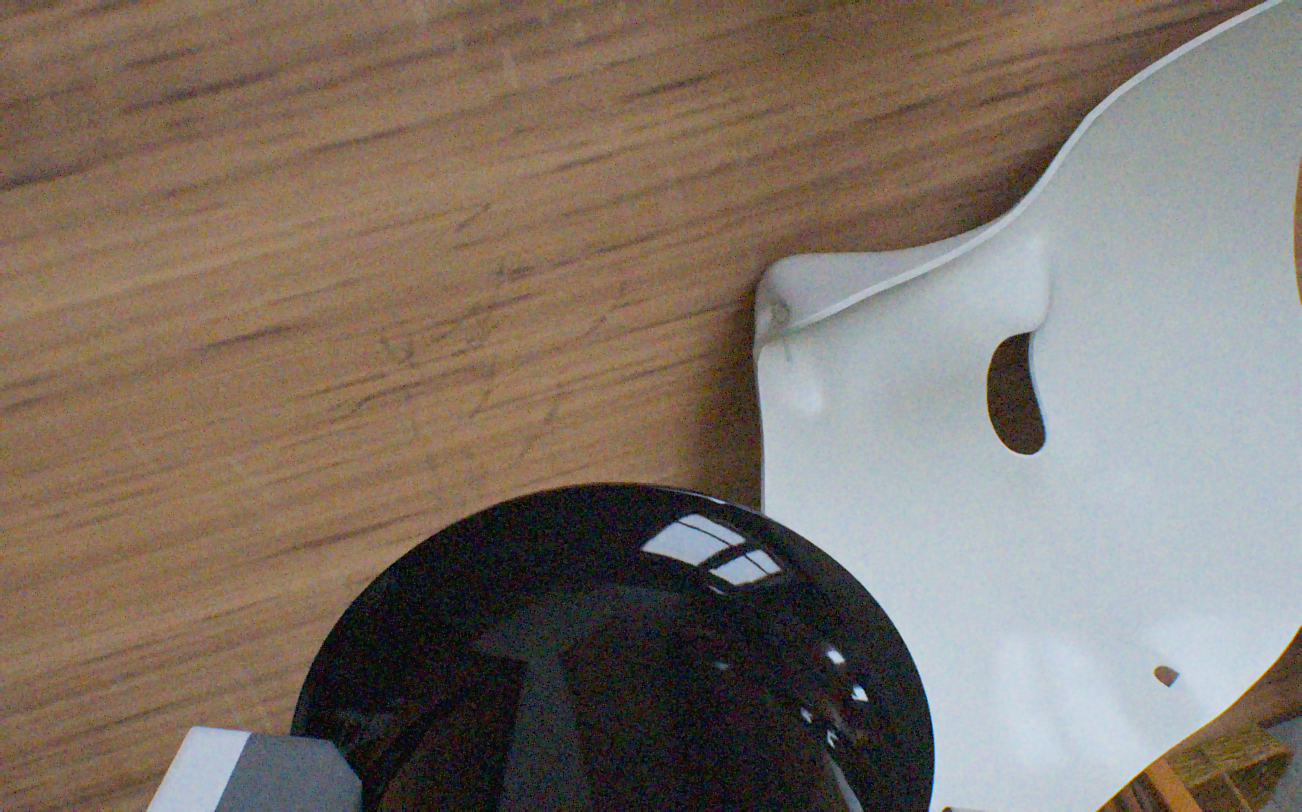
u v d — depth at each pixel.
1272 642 0.285
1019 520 0.288
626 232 0.237
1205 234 0.284
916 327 0.255
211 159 0.202
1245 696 0.459
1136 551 0.289
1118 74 0.252
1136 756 0.277
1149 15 0.245
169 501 0.242
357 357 0.235
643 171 0.230
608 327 0.250
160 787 0.061
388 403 0.244
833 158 0.242
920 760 0.084
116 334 0.216
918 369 0.259
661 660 0.070
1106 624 0.287
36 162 0.193
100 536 0.242
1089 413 0.291
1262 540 0.289
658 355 0.259
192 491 0.242
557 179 0.225
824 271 0.241
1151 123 0.256
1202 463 0.290
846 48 0.227
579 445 0.268
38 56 0.183
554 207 0.228
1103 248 0.278
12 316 0.207
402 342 0.236
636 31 0.212
